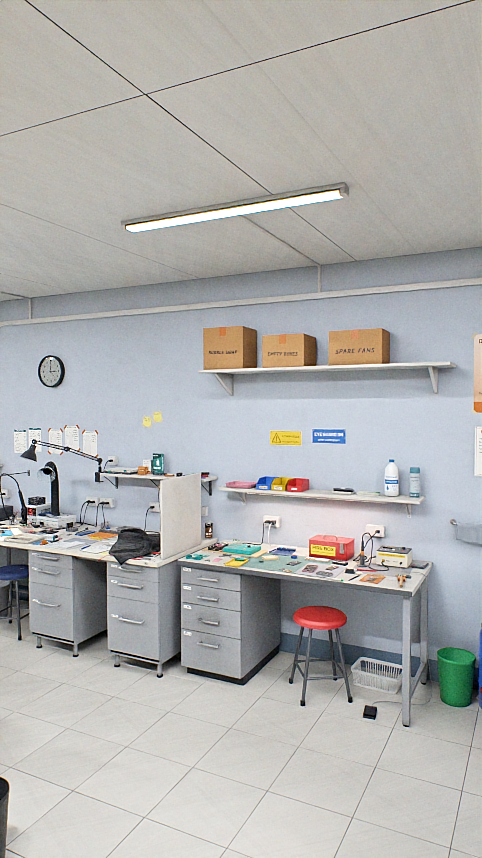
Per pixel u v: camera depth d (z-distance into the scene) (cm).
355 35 156.9
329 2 144.0
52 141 219.0
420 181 259.0
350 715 345.1
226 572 377.6
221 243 356.8
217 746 314.0
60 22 151.2
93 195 275.1
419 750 310.0
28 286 483.6
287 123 205.7
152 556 398.3
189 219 296.2
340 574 356.4
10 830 252.2
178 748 312.3
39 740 320.1
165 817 259.9
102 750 310.6
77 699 364.9
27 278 453.0
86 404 509.6
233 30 154.6
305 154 231.0
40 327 530.0
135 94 186.2
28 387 539.0
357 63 169.7
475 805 267.3
